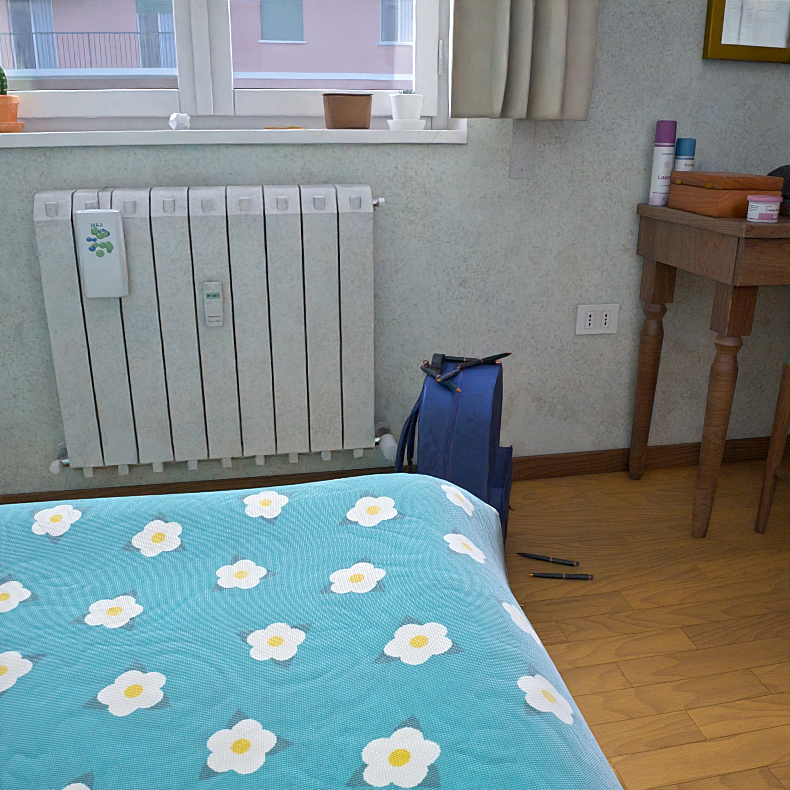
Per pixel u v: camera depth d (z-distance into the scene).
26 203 1.612
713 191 1.564
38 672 0.496
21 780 0.410
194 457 1.753
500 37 1.505
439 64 1.815
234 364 1.699
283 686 0.489
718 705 1.239
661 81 1.788
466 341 1.914
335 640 0.531
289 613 0.564
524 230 1.847
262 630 0.545
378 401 1.923
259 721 0.459
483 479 1.475
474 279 1.864
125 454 1.719
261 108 1.780
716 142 1.865
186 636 0.537
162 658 0.513
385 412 1.936
